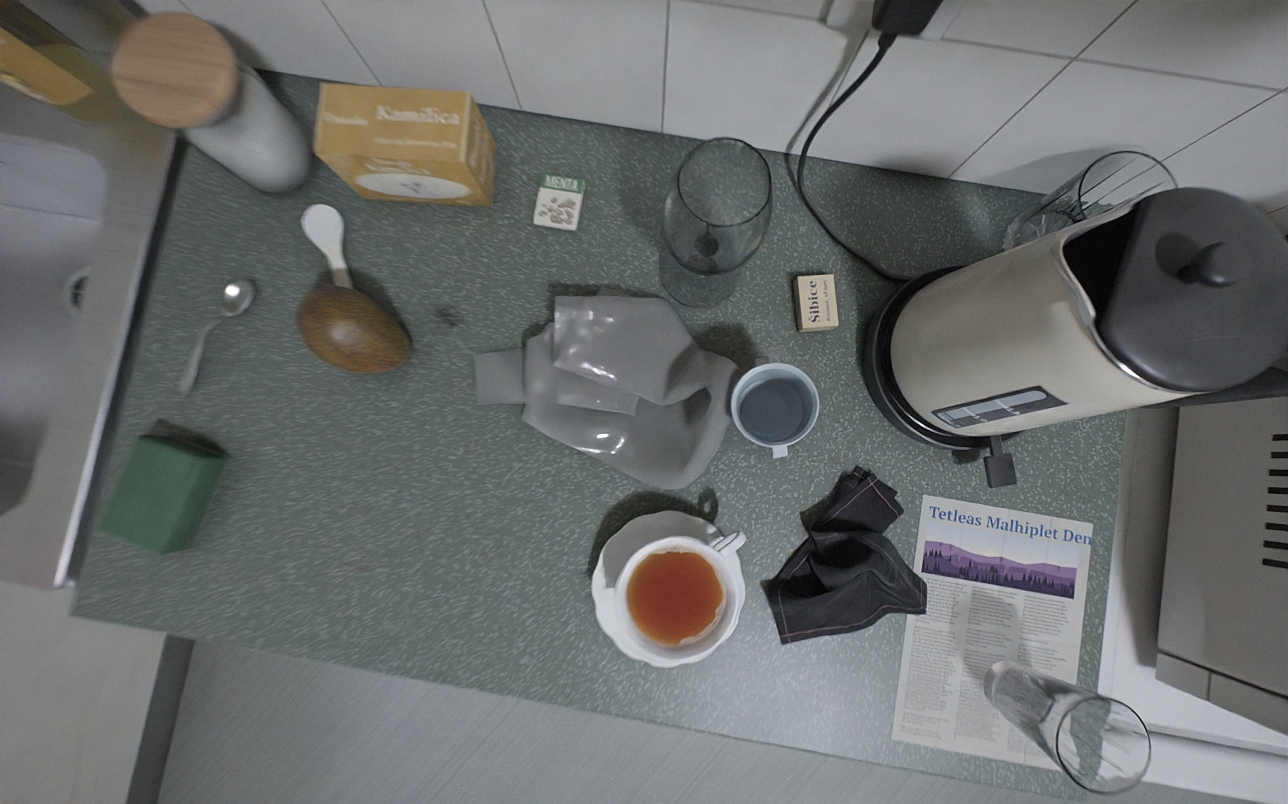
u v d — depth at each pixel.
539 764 1.327
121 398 0.512
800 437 0.392
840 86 0.413
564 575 0.479
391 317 0.460
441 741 1.334
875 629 0.473
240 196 0.510
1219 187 0.451
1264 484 0.439
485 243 0.504
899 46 0.367
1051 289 0.294
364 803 1.323
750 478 0.485
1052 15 0.327
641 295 0.499
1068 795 0.461
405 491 0.487
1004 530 0.479
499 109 0.515
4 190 0.676
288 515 0.486
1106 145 0.426
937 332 0.394
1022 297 0.316
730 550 0.420
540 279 0.501
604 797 1.320
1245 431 0.460
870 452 0.486
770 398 0.487
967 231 0.501
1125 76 0.360
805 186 0.506
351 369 0.447
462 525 0.484
